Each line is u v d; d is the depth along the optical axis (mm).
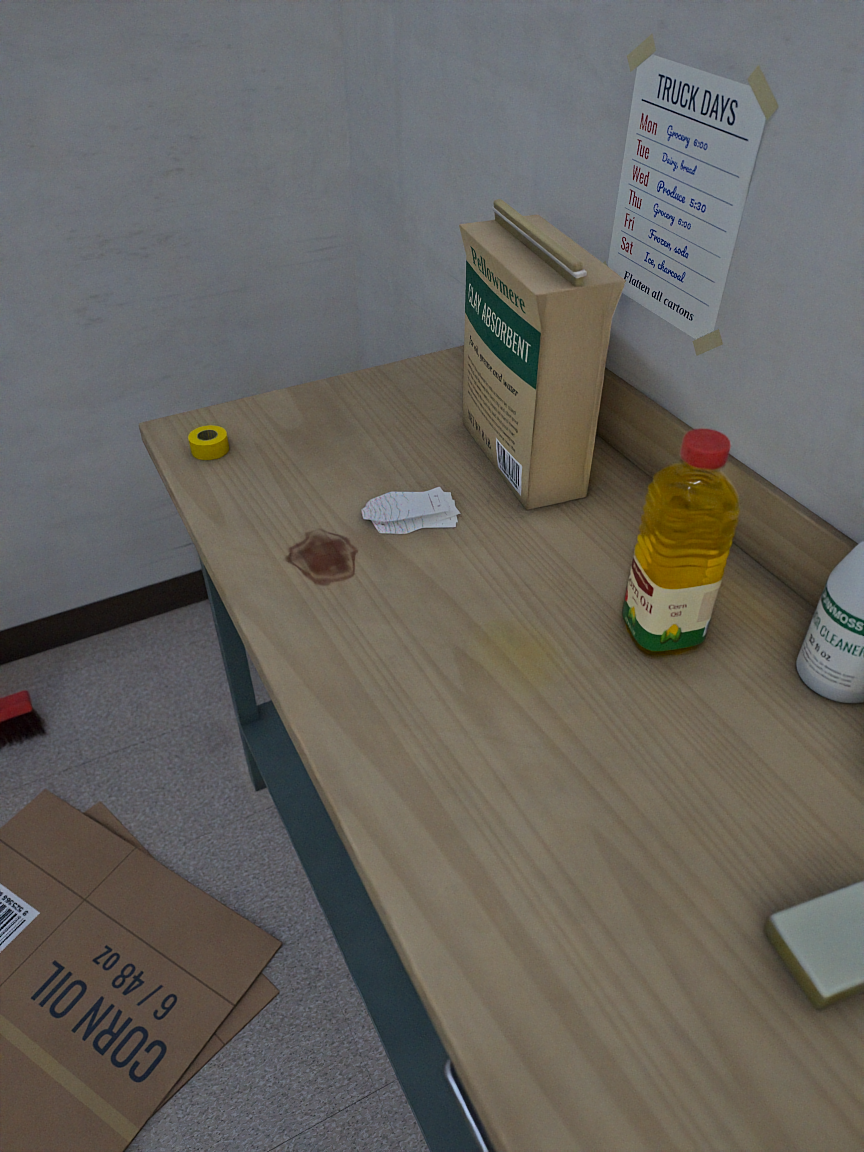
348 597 1025
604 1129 605
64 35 1494
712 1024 658
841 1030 655
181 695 2100
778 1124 607
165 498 2124
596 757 848
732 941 707
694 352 1085
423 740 864
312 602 1019
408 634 978
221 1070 1465
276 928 1654
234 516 1147
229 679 1662
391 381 1426
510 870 756
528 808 804
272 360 2039
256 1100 1430
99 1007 1529
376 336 2014
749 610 1006
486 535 1115
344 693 911
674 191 1030
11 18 1447
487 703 900
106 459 1991
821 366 919
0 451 1866
